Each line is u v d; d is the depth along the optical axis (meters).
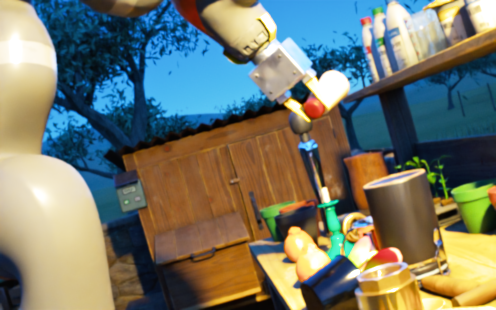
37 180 0.804
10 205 0.788
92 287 0.829
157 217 3.167
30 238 0.784
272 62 1.172
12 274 0.840
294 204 1.846
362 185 1.853
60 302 0.797
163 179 3.171
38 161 0.837
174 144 3.176
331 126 3.218
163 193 3.171
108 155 3.113
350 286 0.899
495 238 1.145
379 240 1.020
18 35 0.867
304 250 1.221
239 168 3.180
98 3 1.025
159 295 3.652
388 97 2.015
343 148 3.242
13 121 0.876
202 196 3.185
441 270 0.987
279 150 3.196
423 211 0.983
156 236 3.136
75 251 0.807
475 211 1.212
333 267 0.923
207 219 3.186
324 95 1.205
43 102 0.900
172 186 3.174
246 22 1.141
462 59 1.280
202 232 3.040
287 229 1.624
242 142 3.183
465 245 1.169
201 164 3.186
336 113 3.240
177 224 3.175
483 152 1.524
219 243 2.867
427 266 0.981
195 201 3.183
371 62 1.864
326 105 1.200
